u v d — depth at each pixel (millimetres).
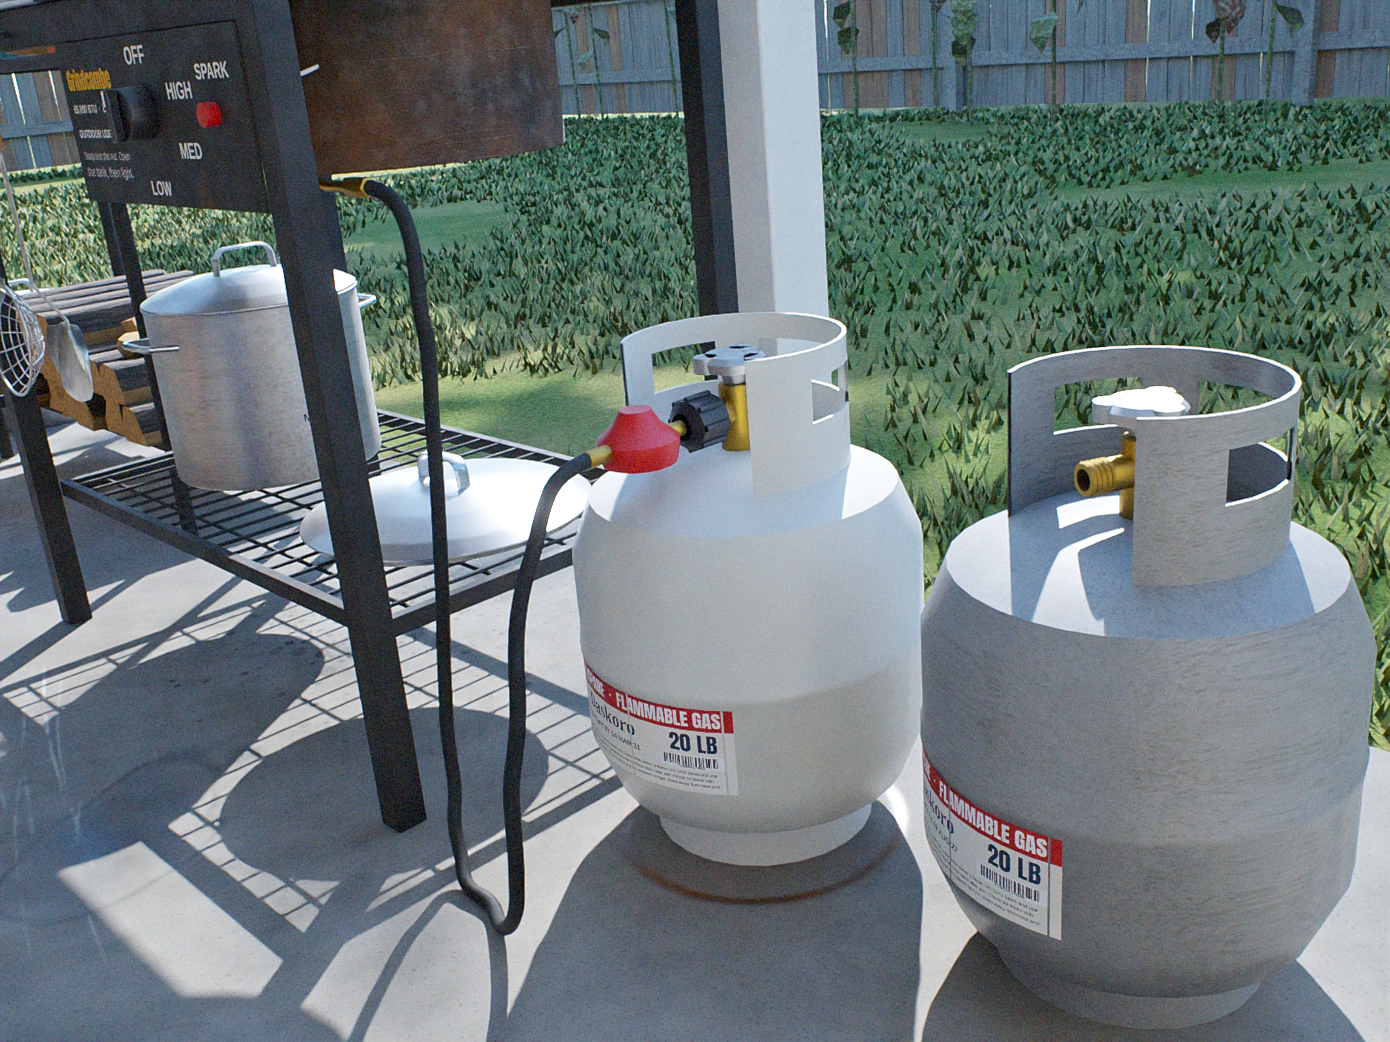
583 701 1530
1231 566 865
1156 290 3341
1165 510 849
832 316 3406
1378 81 7670
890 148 7406
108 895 1242
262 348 1647
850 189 5870
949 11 9334
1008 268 3837
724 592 1064
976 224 4454
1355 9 7650
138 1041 1052
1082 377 1010
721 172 1431
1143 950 895
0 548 2199
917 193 5449
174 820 1358
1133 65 8654
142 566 2065
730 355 1141
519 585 1025
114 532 2230
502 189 6835
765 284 1504
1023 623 881
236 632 1796
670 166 7400
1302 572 887
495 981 1085
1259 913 886
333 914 1187
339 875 1243
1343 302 3063
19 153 11187
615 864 1225
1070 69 8969
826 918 1128
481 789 1367
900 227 4626
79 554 2140
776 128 1449
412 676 1627
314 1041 1036
